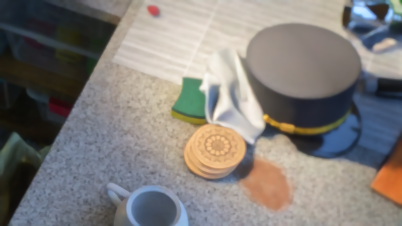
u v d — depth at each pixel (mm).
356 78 1320
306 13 1578
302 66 1355
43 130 2187
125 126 1441
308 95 1313
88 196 1368
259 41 1412
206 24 1563
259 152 1414
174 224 1252
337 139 1402
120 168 1396
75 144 1422
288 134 1408
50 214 1350
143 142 1424
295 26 1424
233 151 1386
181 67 1509
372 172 1393
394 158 1393
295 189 1375
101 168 1396
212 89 1430
